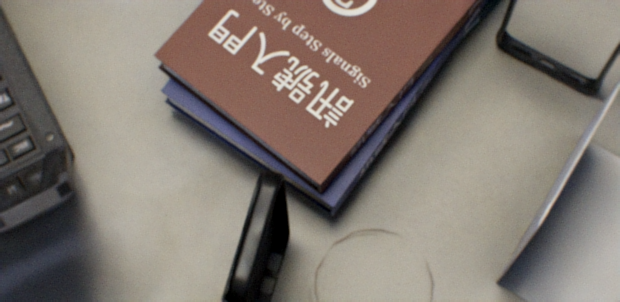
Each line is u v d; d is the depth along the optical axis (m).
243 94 0.707
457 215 0.752
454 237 0.748
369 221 0.751
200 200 0.755
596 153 0.761
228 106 0.705
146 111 0.771
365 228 0.750
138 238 0.748
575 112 0.770
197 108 0.727
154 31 0.786
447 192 0.756
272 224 0.714
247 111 0.704
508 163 0.761
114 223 0.751
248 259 0.600
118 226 0.750
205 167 0.761
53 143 0.738
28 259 0.745
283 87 0.708
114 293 0.739
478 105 0.772
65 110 0.772
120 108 0.772
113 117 0.770
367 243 0.747
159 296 0.738
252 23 0.720
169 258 0.745
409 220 0.751
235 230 0.750
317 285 0.740
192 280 0.741
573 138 0.765
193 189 0.757
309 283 0.740
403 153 0.763
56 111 0.771
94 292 0.739
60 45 0.784
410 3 0.723
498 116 0.770
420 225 0.750
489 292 0.738
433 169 0.760
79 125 0.769
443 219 0.751
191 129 0.768
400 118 0.735
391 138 0.766
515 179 0.758
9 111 0.746
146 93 0.775
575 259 0.743
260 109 0.705
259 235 0.603
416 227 0.750
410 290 0.739
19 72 0.751
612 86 0.775
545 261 0.742
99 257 0.745
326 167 0.695
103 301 0.737
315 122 0.702
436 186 0.757
